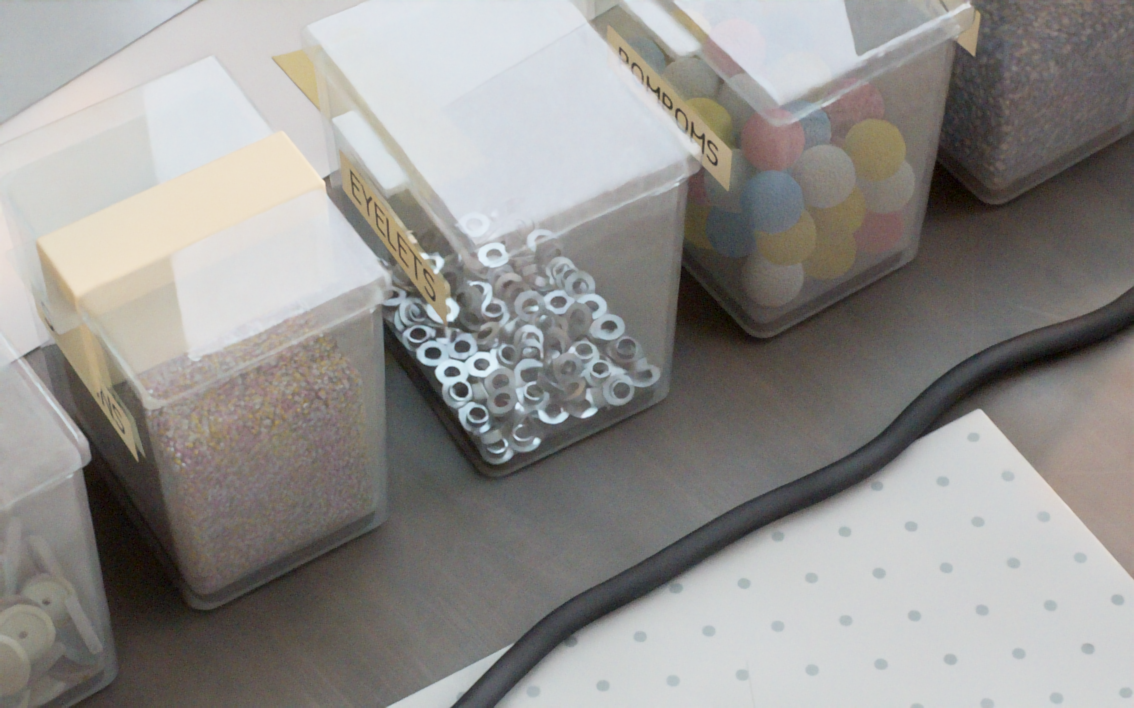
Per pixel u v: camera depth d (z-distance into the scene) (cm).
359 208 58.9
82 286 52.6
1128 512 59.3
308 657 57.0
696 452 60.4
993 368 61.1
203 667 56.9
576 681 56.3
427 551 58.7
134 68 67.9
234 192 54.2
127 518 59.3
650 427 60.8
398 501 59.6
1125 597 57.6
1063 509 59.0
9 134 66.5
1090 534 58.6
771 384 61.6
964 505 59.1
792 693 56.1
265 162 54.7
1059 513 59.0
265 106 67.0
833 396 61.4
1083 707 55.9
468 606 57.8
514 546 58.8
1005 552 58.3
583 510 59.4
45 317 56.5
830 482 58.8
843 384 61.6
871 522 58.8
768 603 57.5
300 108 67.0
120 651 57.1
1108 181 65.5
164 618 57.7
